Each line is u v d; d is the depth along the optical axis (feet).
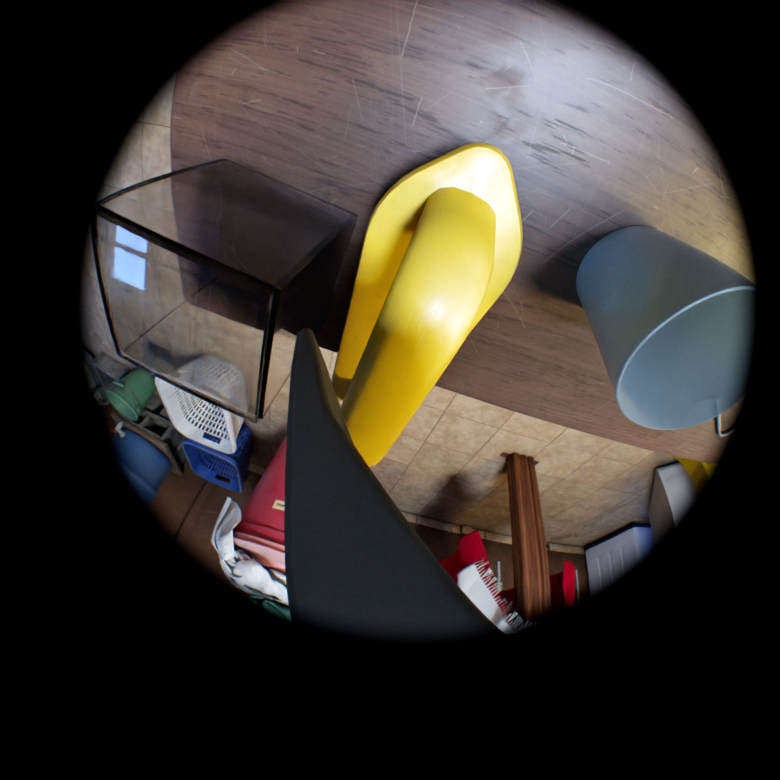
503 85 0.361
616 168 0.394
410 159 0.430
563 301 0.524
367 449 0.376
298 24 0.342
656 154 0.372
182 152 0.459
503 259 0.363
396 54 0.356
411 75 0.368
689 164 0.368
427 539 6.826
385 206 0.348
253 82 0.390
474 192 0.324
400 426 0.349
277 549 3.085
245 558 3.124
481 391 0.679
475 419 4.724
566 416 0.691
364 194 0.467
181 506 5.547
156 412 6.147
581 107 0.359
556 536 7.202
